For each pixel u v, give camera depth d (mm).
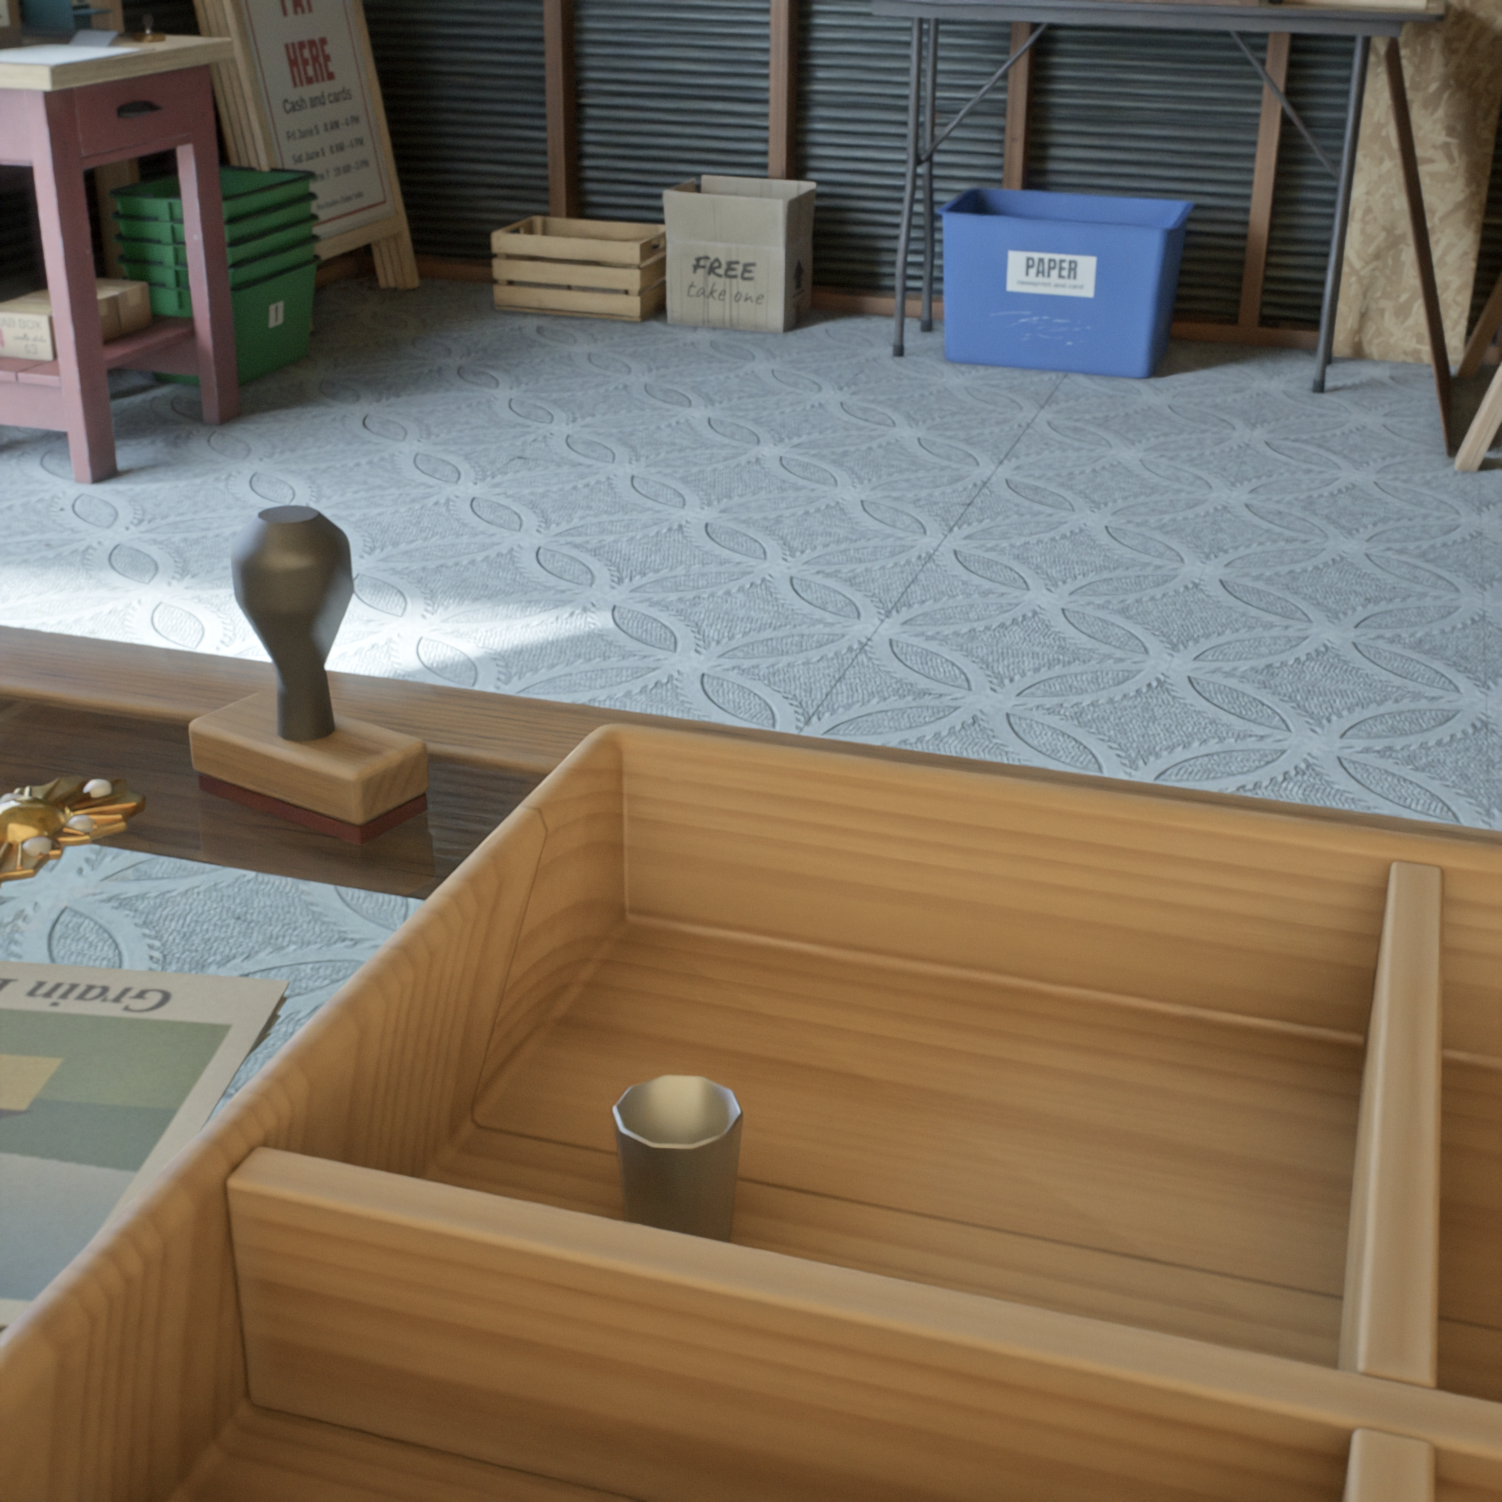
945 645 3138
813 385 4608
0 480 3844
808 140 5266
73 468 3820
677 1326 228
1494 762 2770
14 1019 334
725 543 3572
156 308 4444
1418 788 2690
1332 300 4530
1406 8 4242
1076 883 339
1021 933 345
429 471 3943
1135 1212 292
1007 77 5067
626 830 361
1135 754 2775
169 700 468
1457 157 4714
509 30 5391
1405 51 4667
